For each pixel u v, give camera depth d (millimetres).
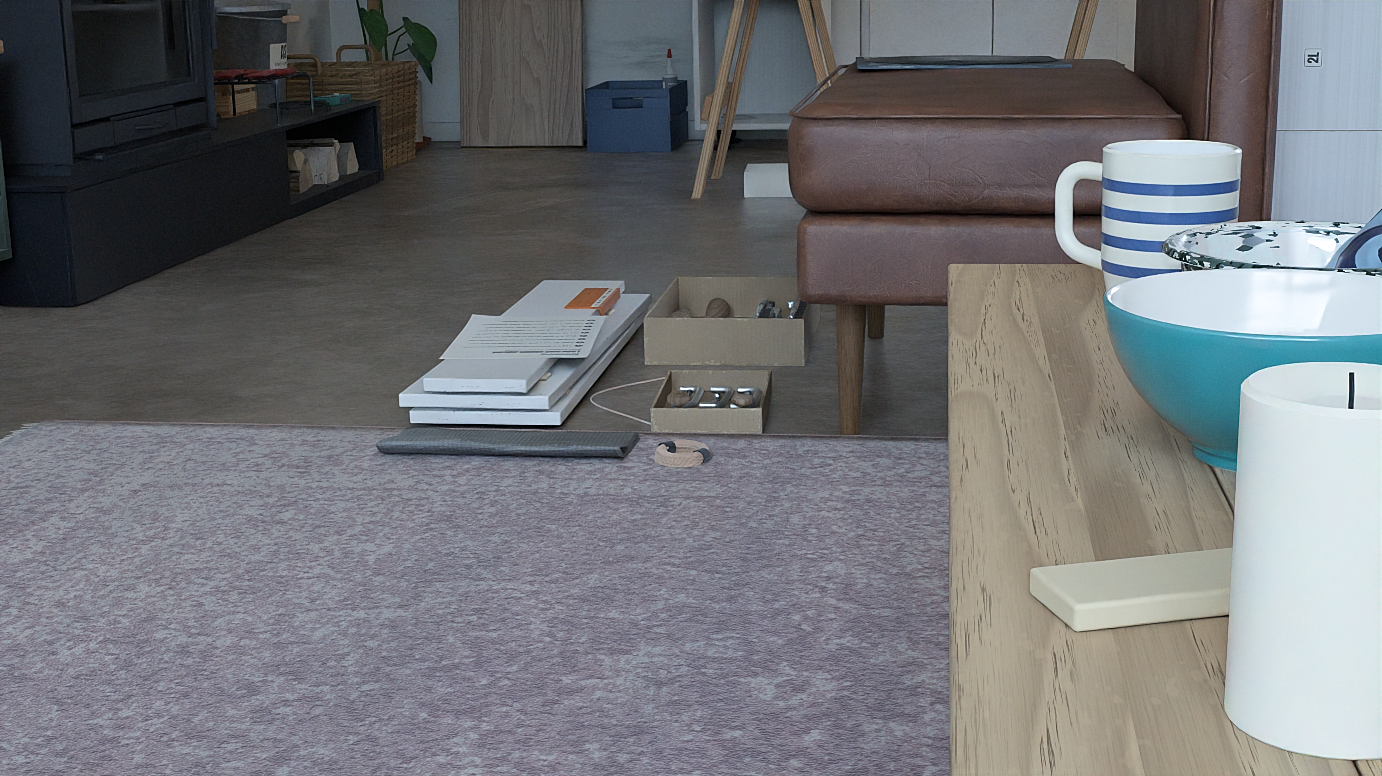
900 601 1826
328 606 1844
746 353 2884
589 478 2270
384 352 3037
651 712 1574
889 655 1689
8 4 3506
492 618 1803
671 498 2181
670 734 1530
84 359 3032
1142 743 526
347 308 3417
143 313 3411
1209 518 722
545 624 1784
